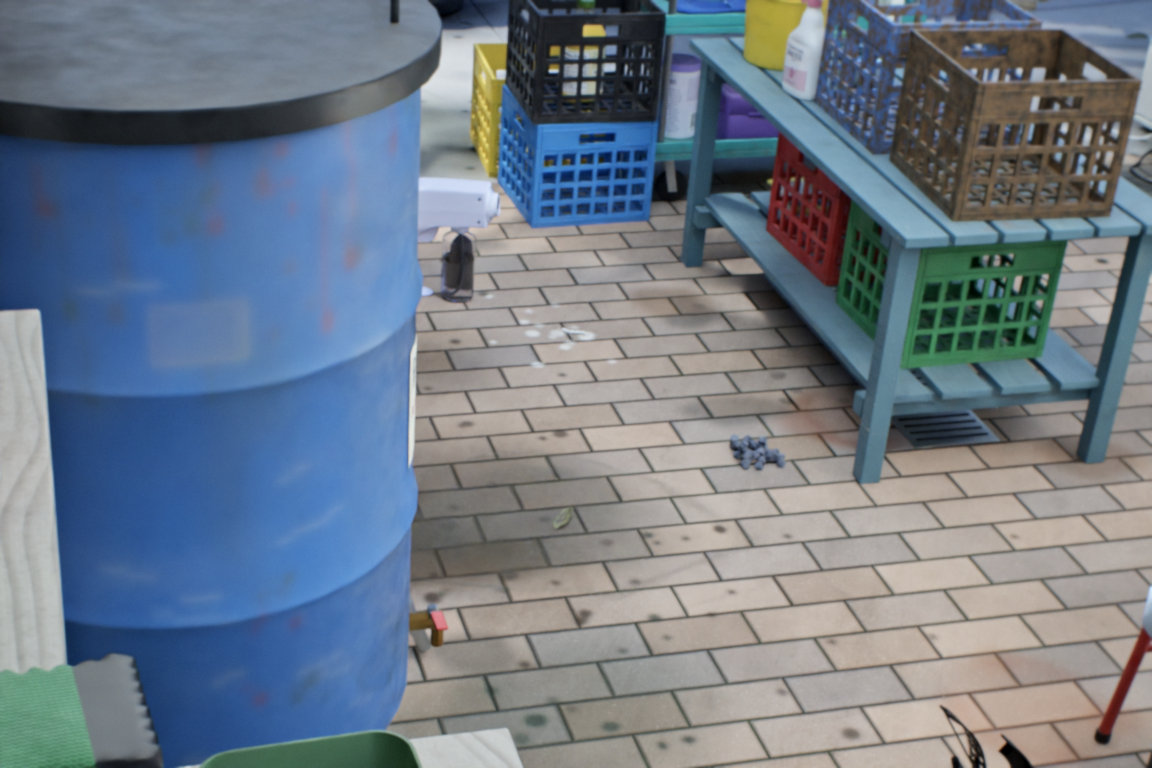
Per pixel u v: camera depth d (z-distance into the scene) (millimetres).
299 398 1872
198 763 2055
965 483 3729
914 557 3473
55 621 946
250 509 1905
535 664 3112
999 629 3278
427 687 3040
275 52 1797
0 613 950
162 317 1763
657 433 3843
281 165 1730
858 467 3701
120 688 877
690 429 3866
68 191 1692
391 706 2246
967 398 3722
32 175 1690
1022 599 3367
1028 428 3952
